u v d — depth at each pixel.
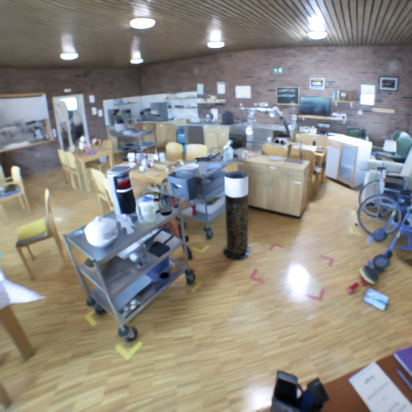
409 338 1.468
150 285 1.844
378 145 4.866
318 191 4.167
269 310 1.851
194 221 3.361
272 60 5.592
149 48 4.849
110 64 6.340
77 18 2.373
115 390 1.242
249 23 3.349
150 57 6.092
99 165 4.637
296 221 3.251
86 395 1.228
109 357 1.418
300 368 1.339
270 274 2.291
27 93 4.973
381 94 4.515
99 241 1.345
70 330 1.597
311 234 2.921
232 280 2.237
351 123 5.066
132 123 7.644
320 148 4.146
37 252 2.519
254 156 3.540
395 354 0.792
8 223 3.148
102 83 6.877
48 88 5.400
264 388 1.241
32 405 1.220
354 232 2.863
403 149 3.908
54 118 5.705
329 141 4.459
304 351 1.450
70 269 2.280
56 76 5.524
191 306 1.921
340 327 1.602
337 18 2.914
